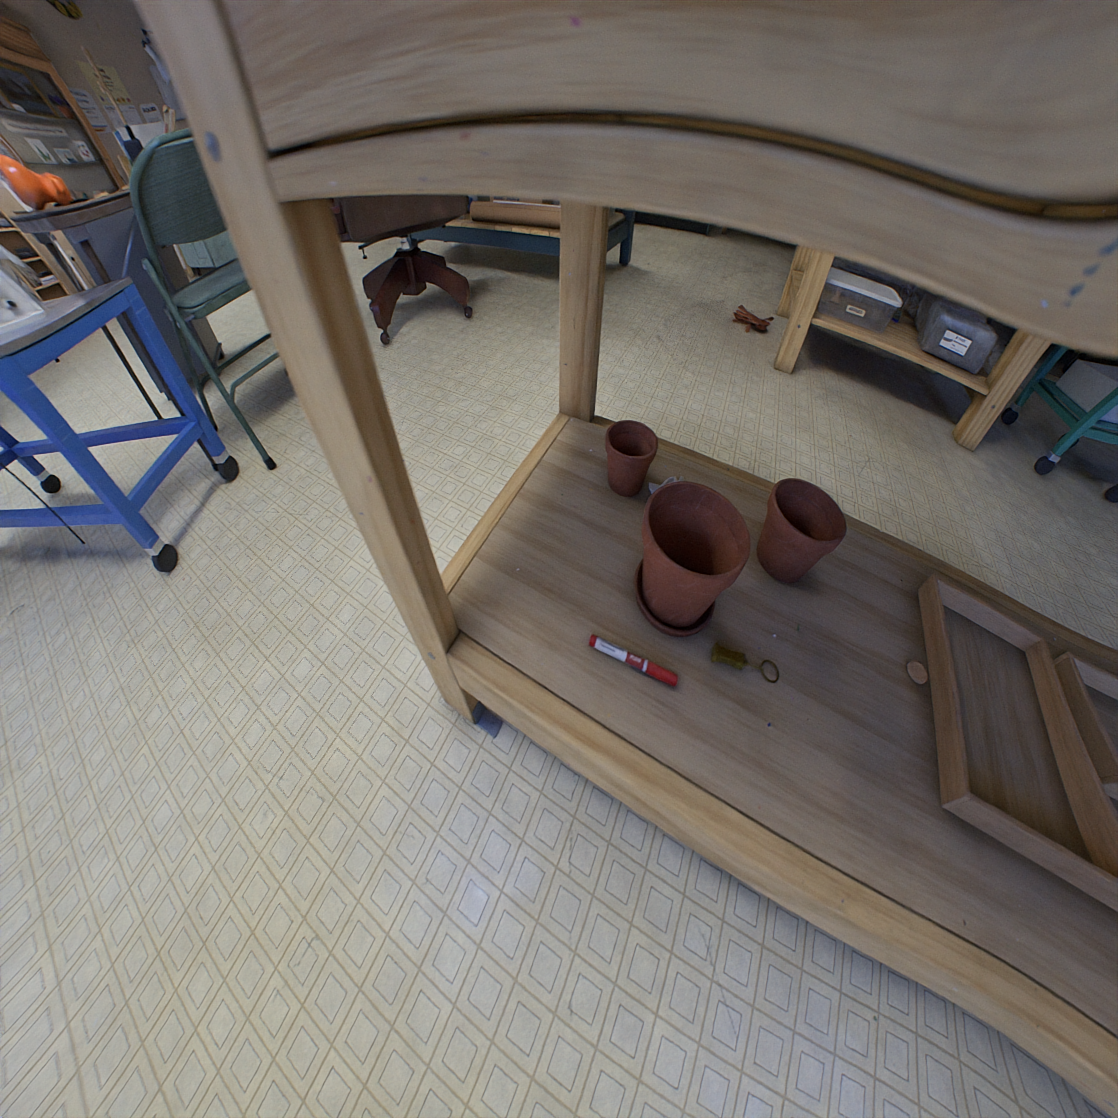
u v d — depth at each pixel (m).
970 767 0.382
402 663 0.770
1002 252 0.061
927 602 0.509
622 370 1.479
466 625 0.526
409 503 0.349
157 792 0.606
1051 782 0.358
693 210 0.093
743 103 0.075
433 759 0.662
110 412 1.547
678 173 0.090
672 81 0.079
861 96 0.062
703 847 0.413
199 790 0.615
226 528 1.013
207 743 0.666
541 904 0.539
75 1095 0.374
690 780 0.409
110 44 2.967
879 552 0.592
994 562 0.897
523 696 0.468
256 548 0.964
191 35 0.128
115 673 0.744
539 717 0.453
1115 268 0.054
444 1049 0.440
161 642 0.795
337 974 0.482
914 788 0.382
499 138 0.106
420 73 0.105
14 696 0.696
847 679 0.466
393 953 0.501
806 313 1.326
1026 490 1.094
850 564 0.578
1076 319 0.059
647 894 0.543
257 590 0.882
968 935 0.294
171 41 0.135
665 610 0.490
